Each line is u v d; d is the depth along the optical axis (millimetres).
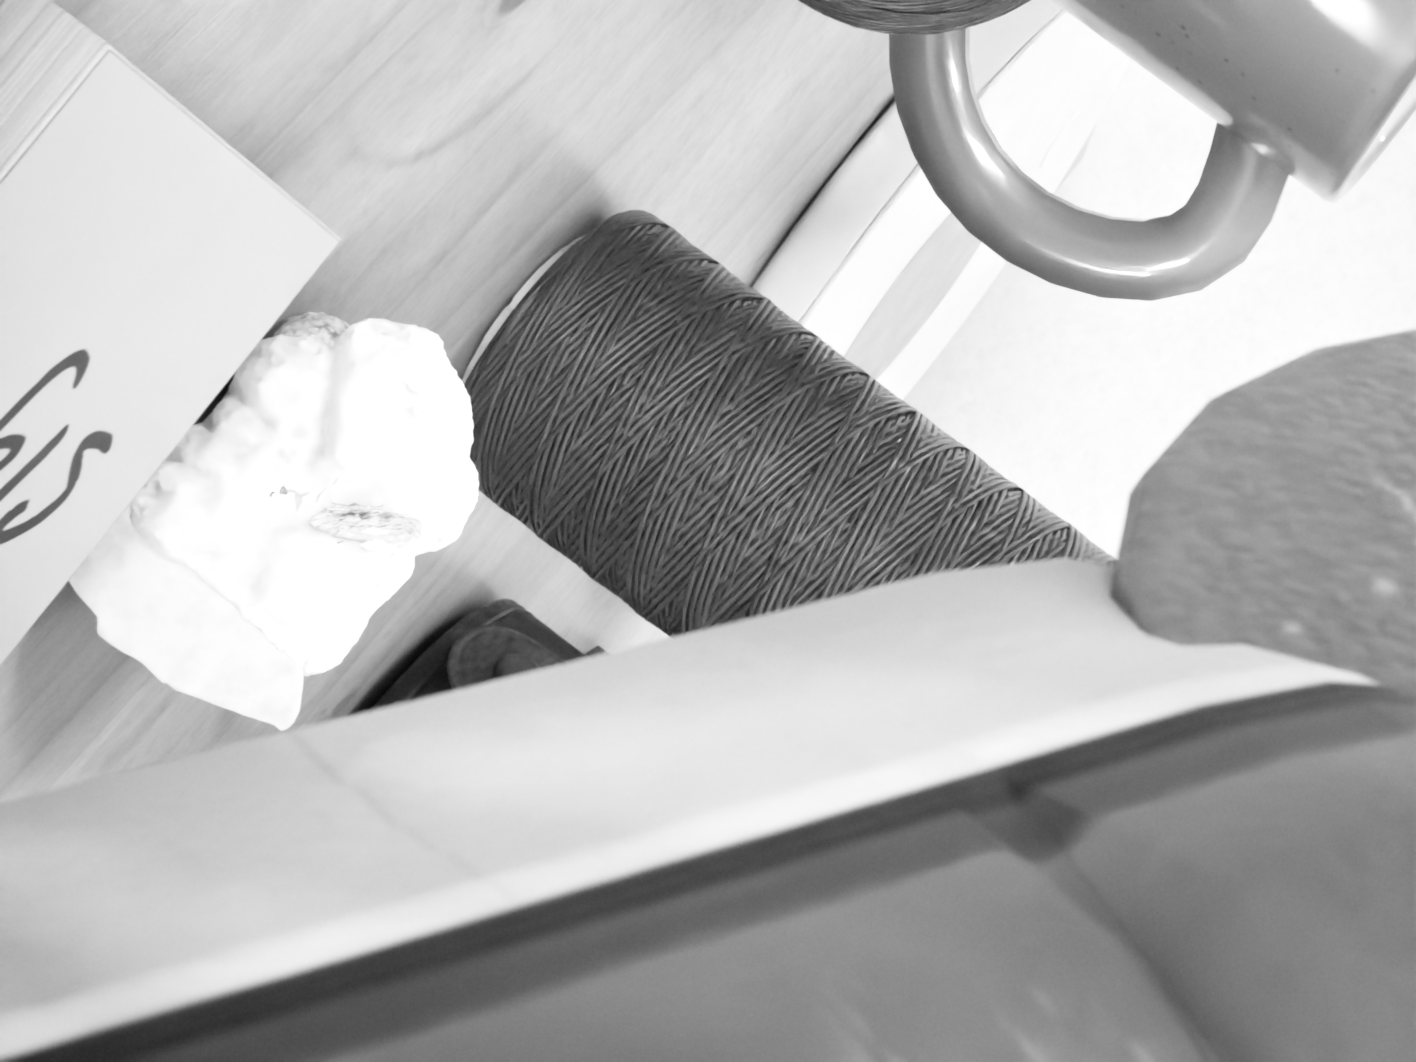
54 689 339
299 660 315
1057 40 565
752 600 388
